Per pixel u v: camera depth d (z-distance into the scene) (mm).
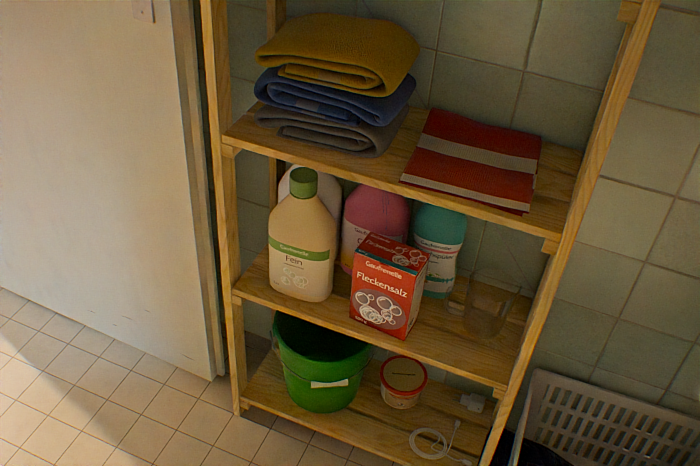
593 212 1207
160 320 1636
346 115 1041
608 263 1259
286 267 1295
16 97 1370
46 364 1724
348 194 1410
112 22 1139
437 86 1182
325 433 1543
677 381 1360
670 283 1230
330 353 1683
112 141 1322
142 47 1144
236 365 1514
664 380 1373
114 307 1695
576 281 1313
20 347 1759
